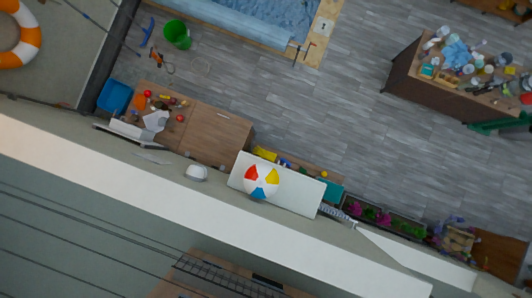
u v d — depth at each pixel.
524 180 3.442
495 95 2.723
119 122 2.162
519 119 2.884
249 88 3.485
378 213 2.927
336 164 3.452
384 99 3.478
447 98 2.933
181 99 2.625
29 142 1.260
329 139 3.462
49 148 1.259
